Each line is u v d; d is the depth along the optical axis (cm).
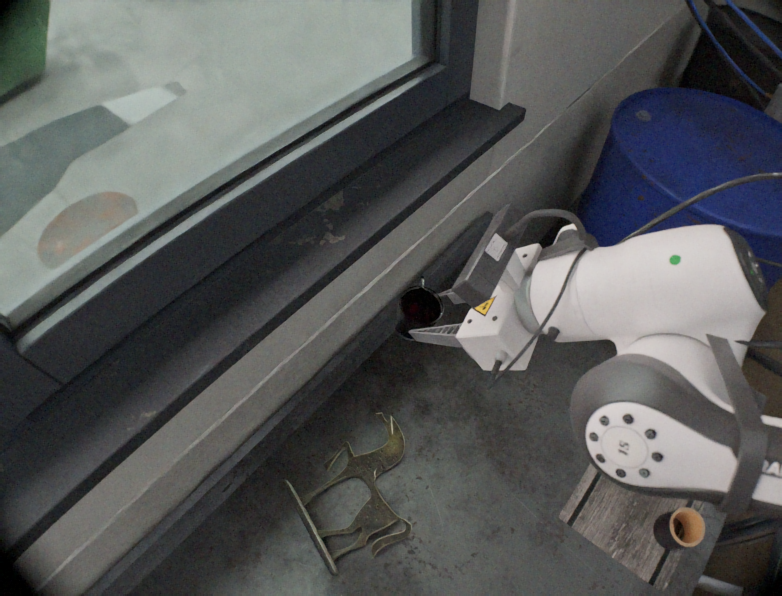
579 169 141.6
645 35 121.4
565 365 73.7
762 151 93.7
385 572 55.4
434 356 75.6
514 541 57.2
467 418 68.6
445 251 81.7
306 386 65.5
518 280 41.7
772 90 138.3
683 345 30.5
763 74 136.5
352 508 60.8
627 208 94.8
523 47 64.7
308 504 61.2
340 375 70.4
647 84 163.4
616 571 53.8
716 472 23.2
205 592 53.7
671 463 24.5
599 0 78.6
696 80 162.8
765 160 91.5
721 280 27.7
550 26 68.1
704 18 208.2
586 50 87.5
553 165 113.5
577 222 36.3
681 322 30.8
